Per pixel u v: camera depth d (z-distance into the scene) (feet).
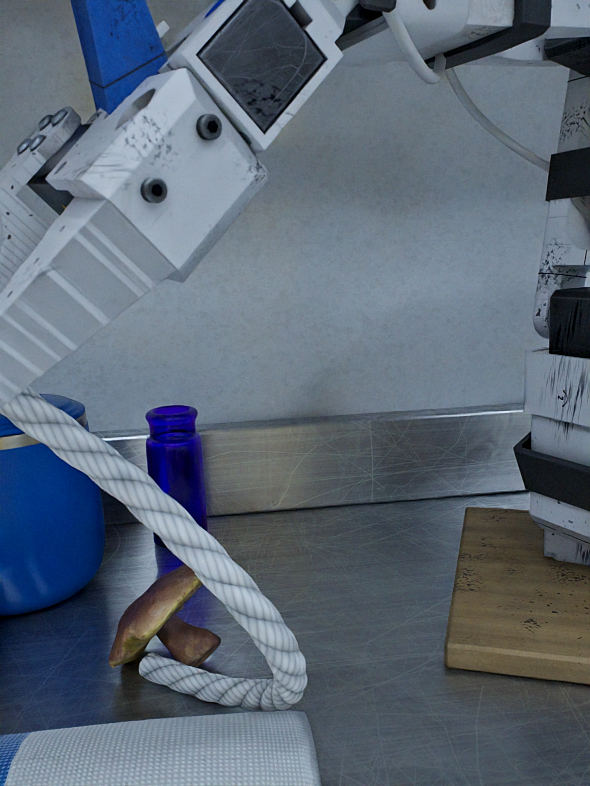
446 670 0.958
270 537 1.431
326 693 0.920
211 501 1.545
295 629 1.079
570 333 0.993
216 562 0.632
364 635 1.054
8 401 0.587
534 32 0.765
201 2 1.432
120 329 1.532
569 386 0.988
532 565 1.171
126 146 0.544
